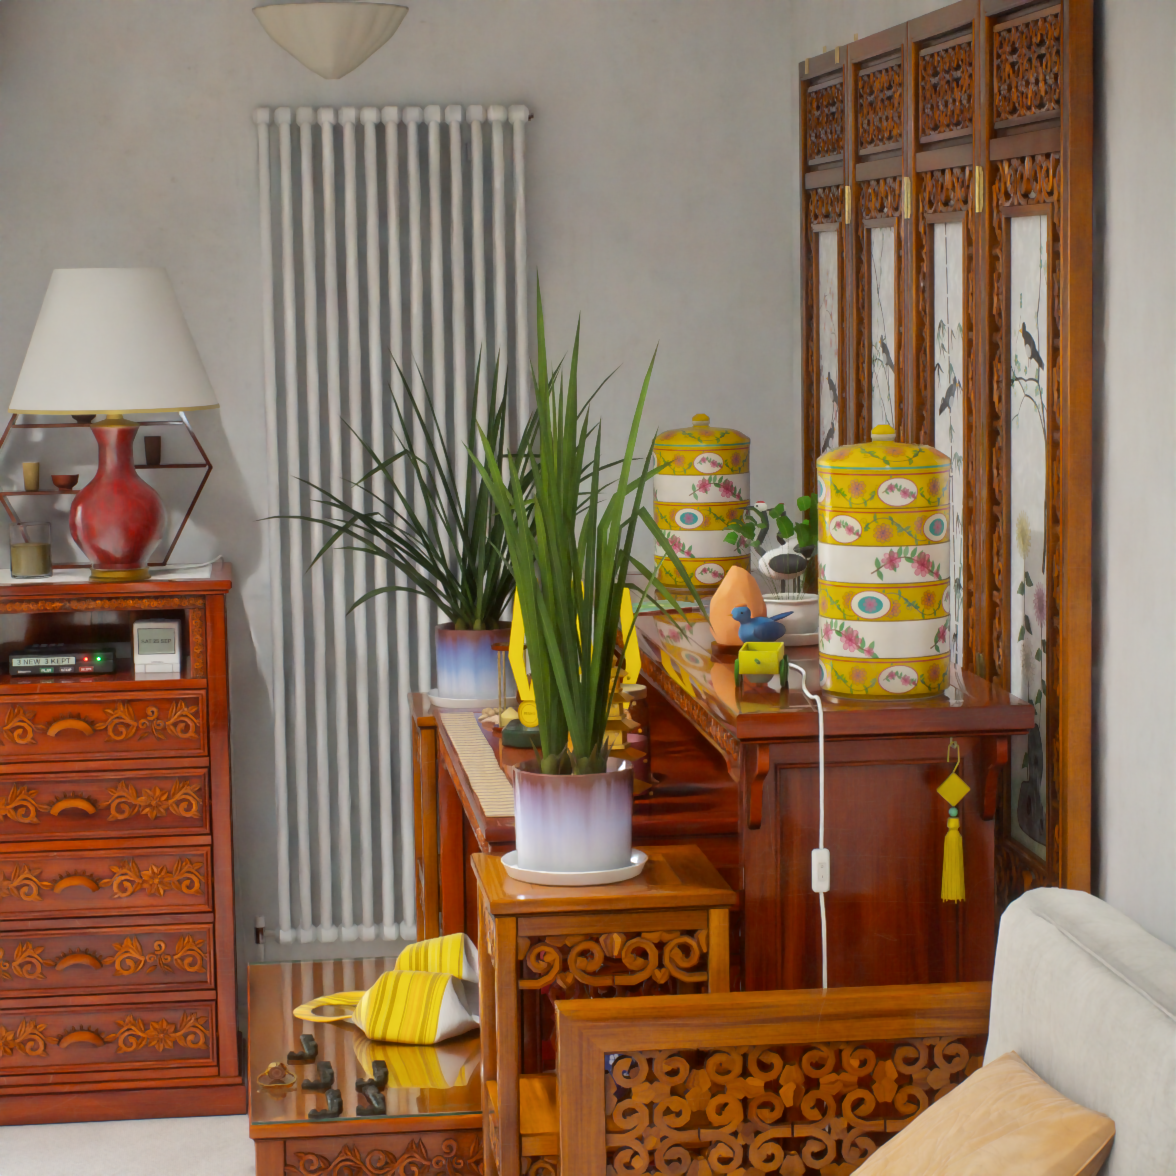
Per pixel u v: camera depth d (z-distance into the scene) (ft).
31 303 20.334
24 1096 19.437
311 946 21.046
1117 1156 10.773
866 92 17.566
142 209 20.355
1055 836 13.885
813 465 19.573
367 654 20.583
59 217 20.295
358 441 20.391
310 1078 15.757
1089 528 13.446
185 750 19.355
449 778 18.496
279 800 20.595
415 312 20.343
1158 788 12.792
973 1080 11.857
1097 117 13.414
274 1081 15.702
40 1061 19.489
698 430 18.802
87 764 19.293
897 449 13.804
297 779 20.609
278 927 20.776
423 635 20.588
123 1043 19.529
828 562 13.934
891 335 17.205
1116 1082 10.889
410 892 20.772
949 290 15.765
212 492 20.619
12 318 20.330
